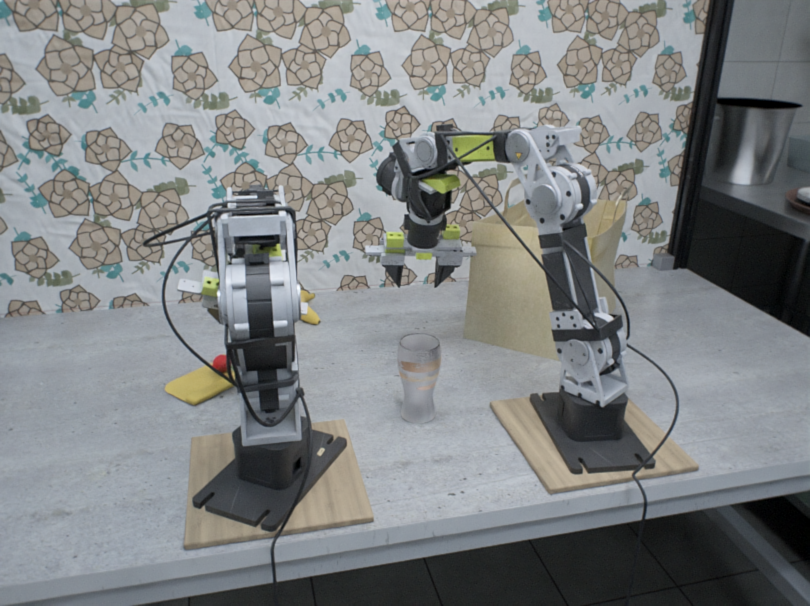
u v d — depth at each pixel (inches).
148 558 32.47
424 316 58.79
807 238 64.03
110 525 34.52
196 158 56.45
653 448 40.46
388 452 40.57
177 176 56.64
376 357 51.72
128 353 51.90
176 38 52.68
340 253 62.60
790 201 68.29
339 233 61.84
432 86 58.71
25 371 49.13
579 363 39.17
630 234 69.07
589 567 70.23
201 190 57.53
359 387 47.56
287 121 57.02
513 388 47.64
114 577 32.00
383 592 66.96
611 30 60.48
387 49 56.67
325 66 56.04
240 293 26.54
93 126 53.69
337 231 61.72
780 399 46.57
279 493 35.75
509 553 71.99
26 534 33.83
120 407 44.83
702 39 62.81
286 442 35.59
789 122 75.60
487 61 58.98
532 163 37.93
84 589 31.87
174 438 41.65
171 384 47.45
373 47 56.35
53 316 58.01
